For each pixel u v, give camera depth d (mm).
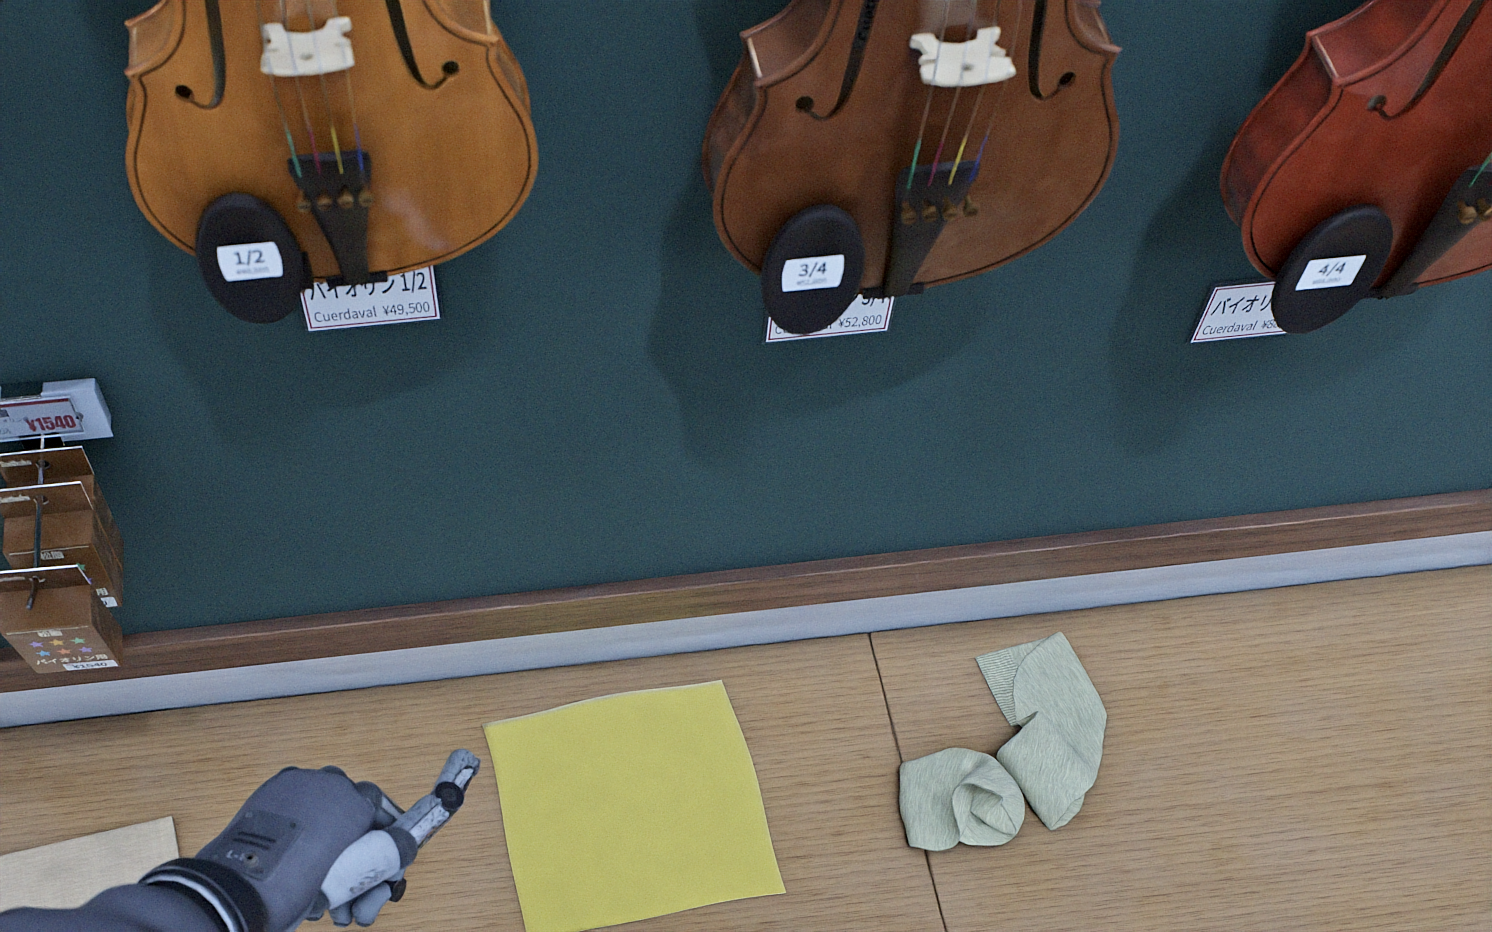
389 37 622
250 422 936
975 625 1269
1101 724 1216
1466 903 1150
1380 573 1294
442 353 906
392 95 643
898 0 634
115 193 781
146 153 660
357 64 627
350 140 657
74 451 900
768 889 1154
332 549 1052
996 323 945
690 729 1220
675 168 812
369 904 786
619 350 923
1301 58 734
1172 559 1176
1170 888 1156
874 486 1069
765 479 1047
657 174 814
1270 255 797
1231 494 1132
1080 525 1141
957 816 1155
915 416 1010
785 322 771
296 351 890
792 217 719
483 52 639
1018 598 1256
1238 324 970
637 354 928
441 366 915
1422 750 1212
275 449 959
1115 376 1001
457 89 650
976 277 909
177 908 633
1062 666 1240
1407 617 1272
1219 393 1030
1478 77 703
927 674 1246
